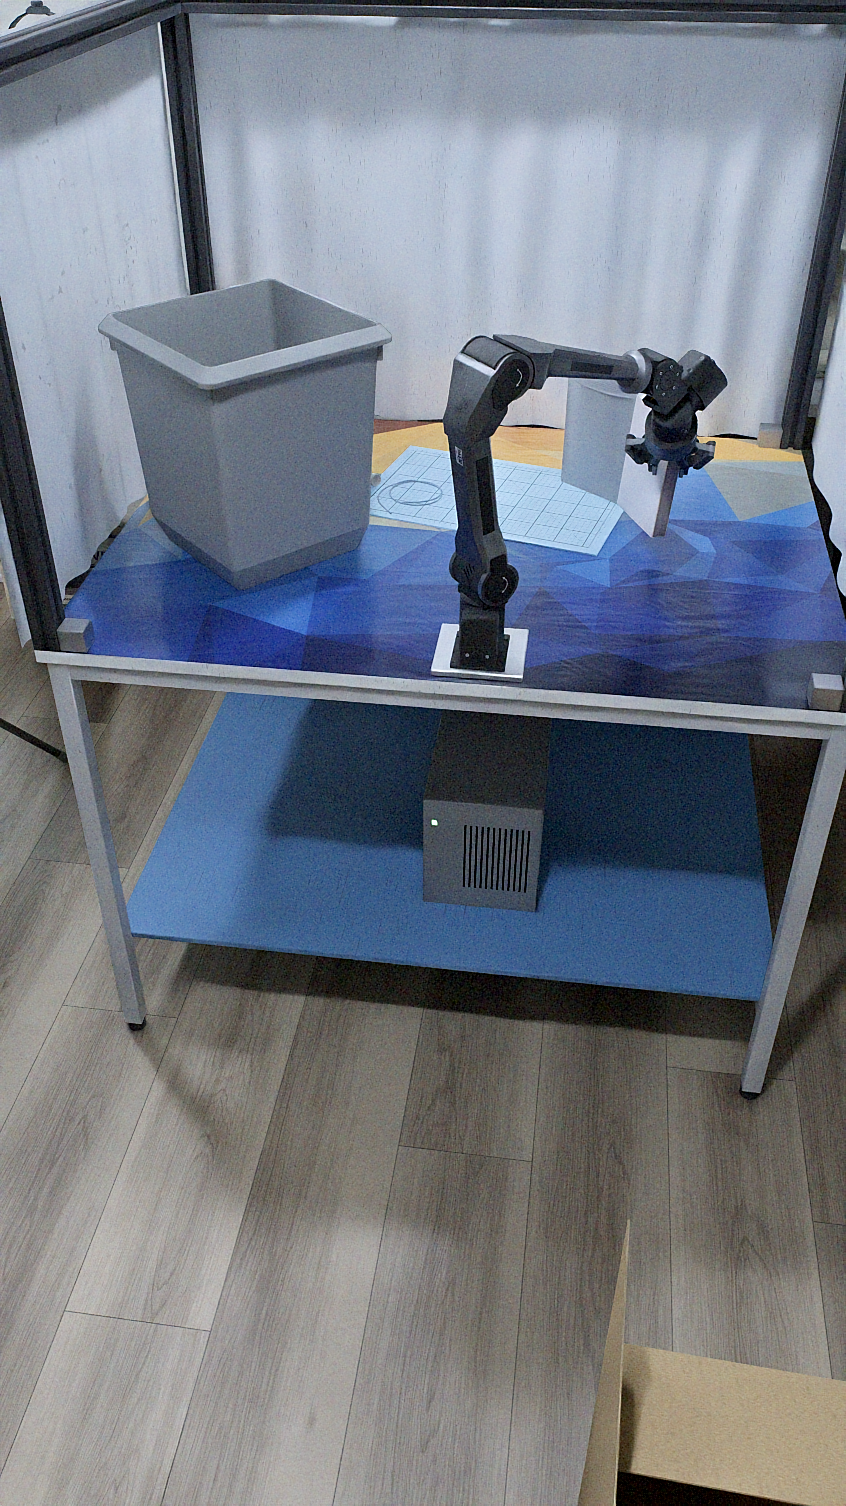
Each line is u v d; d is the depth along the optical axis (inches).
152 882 90.11
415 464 90.46
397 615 73.41
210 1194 79.71
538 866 84.98
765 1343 71.90
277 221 90.37
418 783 99.42
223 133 87.16
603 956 84.22
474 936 85.74
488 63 82.27
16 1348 71.66
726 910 87.79
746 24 78.92
